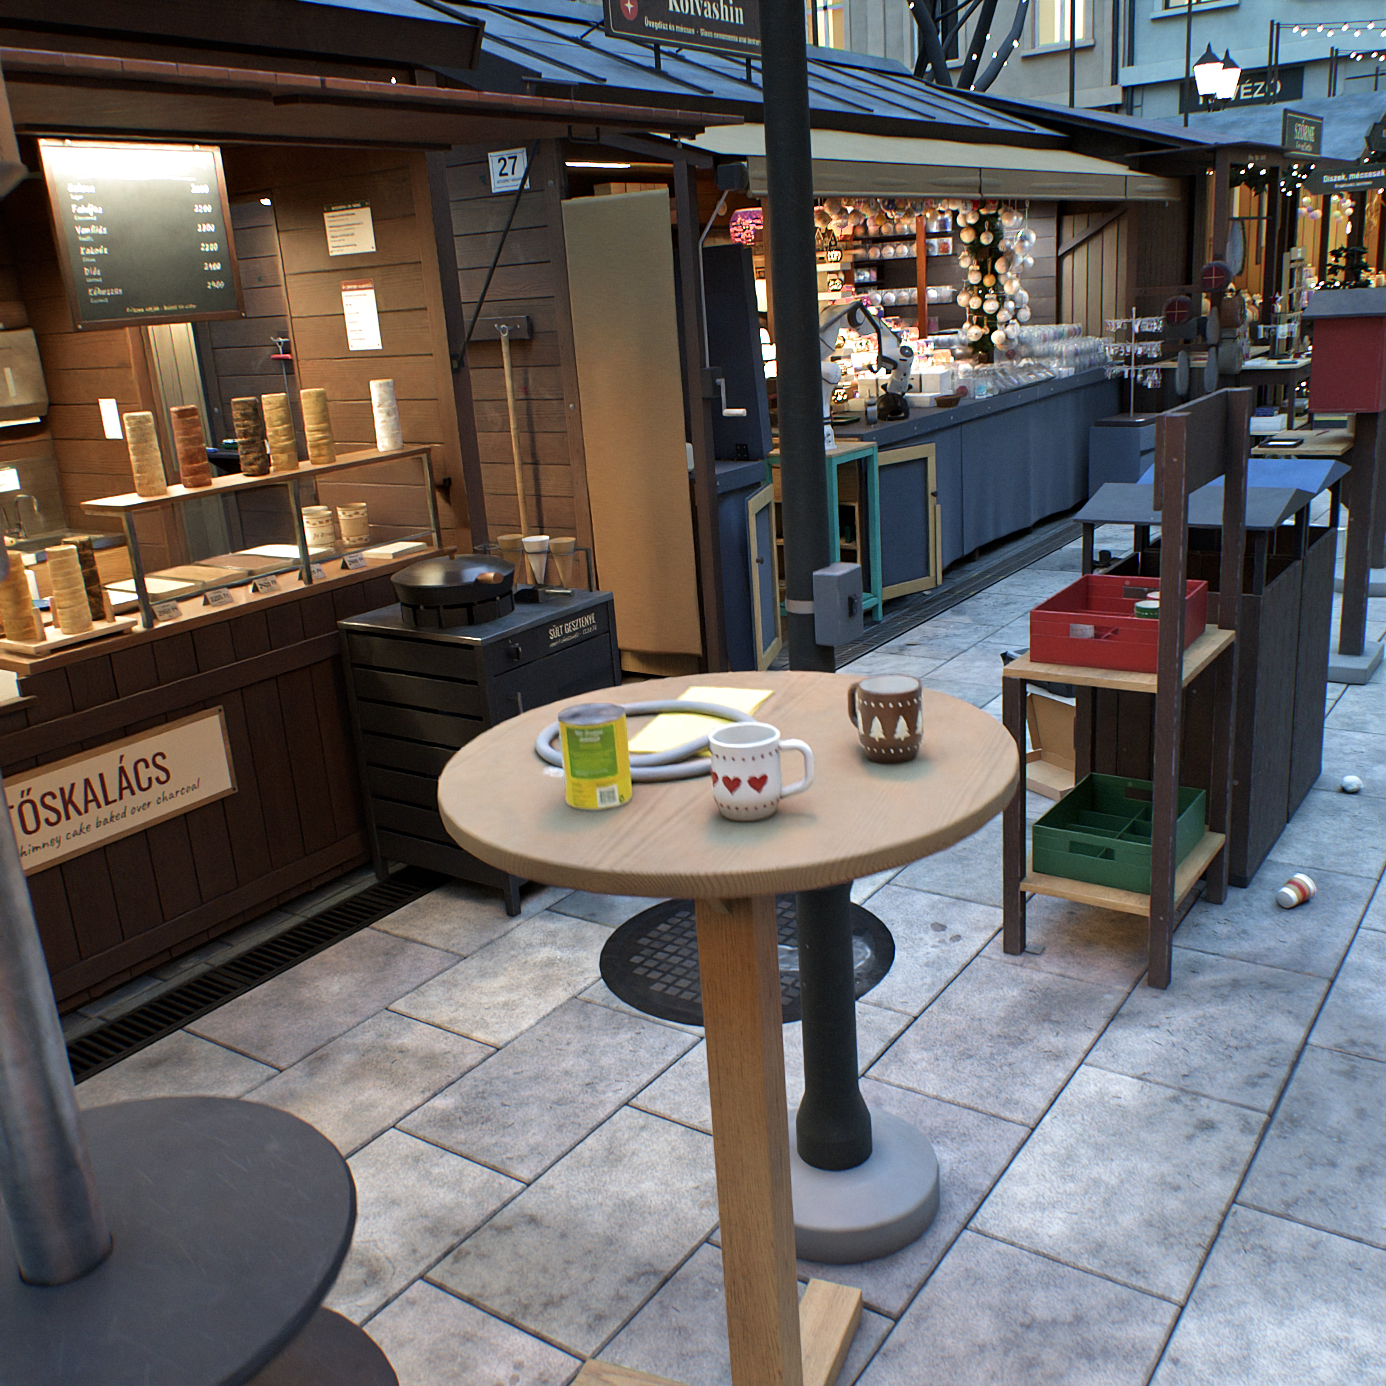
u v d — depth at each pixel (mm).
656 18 5894
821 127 6716
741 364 5588
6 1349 888
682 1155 2679
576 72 5372
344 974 3501
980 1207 2477
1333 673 5186
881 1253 2361
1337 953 3248
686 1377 2136
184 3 3200
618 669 4010
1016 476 8030
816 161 5212
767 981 1722
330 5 3505
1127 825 3430
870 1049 2992
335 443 4503
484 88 5137
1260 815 3642
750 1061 1729
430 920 3770
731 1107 1763
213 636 3605
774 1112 1774
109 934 3451
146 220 3408
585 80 5246
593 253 5228
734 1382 1906
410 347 4181
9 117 783
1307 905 3490
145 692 3442
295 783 3885
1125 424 8593
